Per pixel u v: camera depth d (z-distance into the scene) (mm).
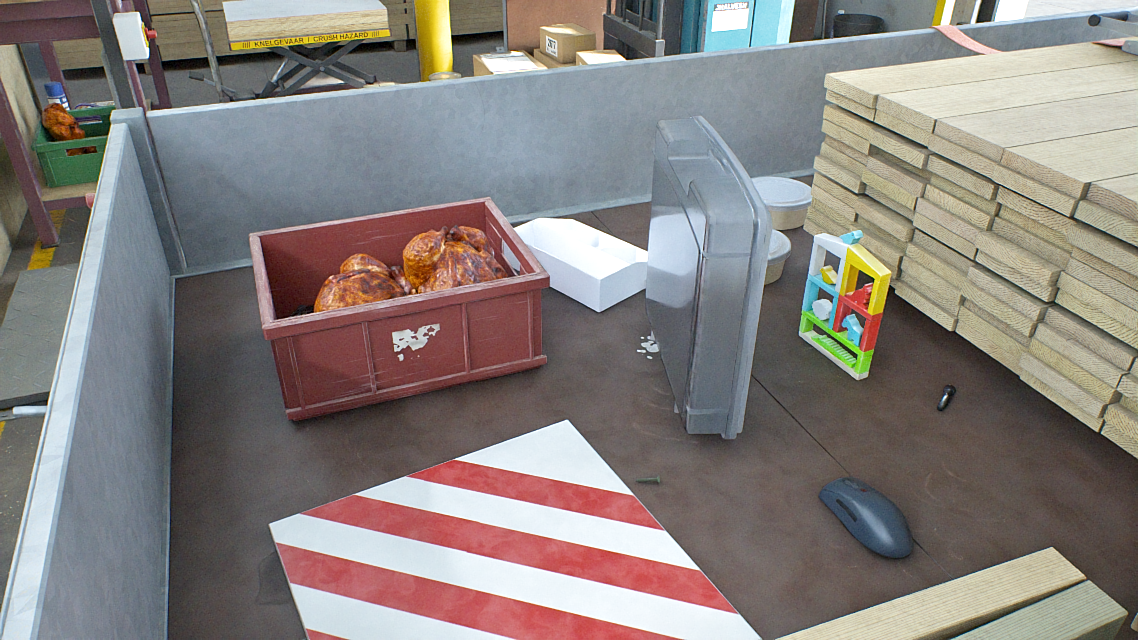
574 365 1303
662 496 1058
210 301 1472
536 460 1111
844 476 1089
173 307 1450
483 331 1222
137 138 1404
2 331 2538
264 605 917
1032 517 1026
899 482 1079
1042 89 1327
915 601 834
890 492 1064
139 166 1421
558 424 1175
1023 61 1467
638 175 1825
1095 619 815
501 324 1227
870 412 1202
